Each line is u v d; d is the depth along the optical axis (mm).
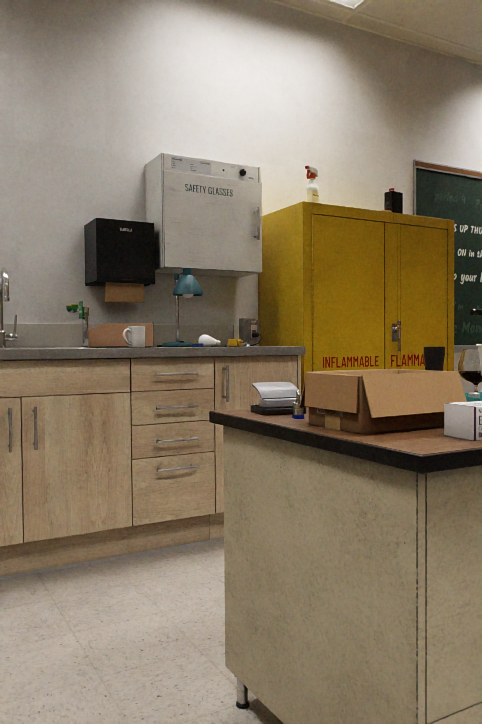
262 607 1424
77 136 3062
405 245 3498
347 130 3864
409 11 3704
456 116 4318
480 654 1066
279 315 3374
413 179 4125
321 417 1275
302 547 1276
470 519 1048
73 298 3069
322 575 1216
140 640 1932
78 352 2465
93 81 3094
